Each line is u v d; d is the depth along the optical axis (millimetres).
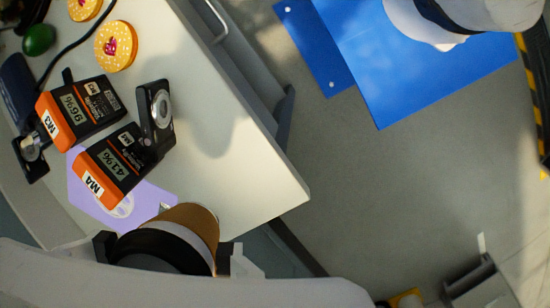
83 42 272
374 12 347
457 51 358
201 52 282
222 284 93
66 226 400
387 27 355
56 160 362
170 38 274
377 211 1391
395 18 335
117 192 240
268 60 1081
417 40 358
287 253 1286
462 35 269
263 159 339
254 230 1132
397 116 418
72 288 70
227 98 306
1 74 232
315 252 1544
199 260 127
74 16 241
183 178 359
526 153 1172
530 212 1358
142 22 264
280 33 1026
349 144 1231
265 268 1044
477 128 1142
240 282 97
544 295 1905
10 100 254
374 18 351
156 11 259
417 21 296
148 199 377
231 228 393
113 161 255
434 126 1160
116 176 249
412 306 1595
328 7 349
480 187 1291
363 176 1301
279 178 350
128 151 284
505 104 1066
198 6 710
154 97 265
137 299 76
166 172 356
